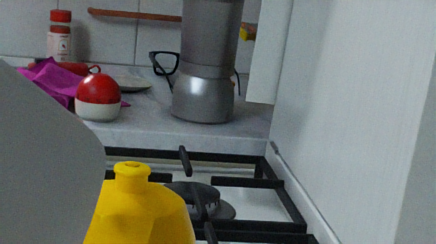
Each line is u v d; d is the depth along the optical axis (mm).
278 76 1194
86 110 1205
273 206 1101
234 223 936
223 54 1251
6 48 1588
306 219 985
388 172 759
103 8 1595
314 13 1058
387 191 756
